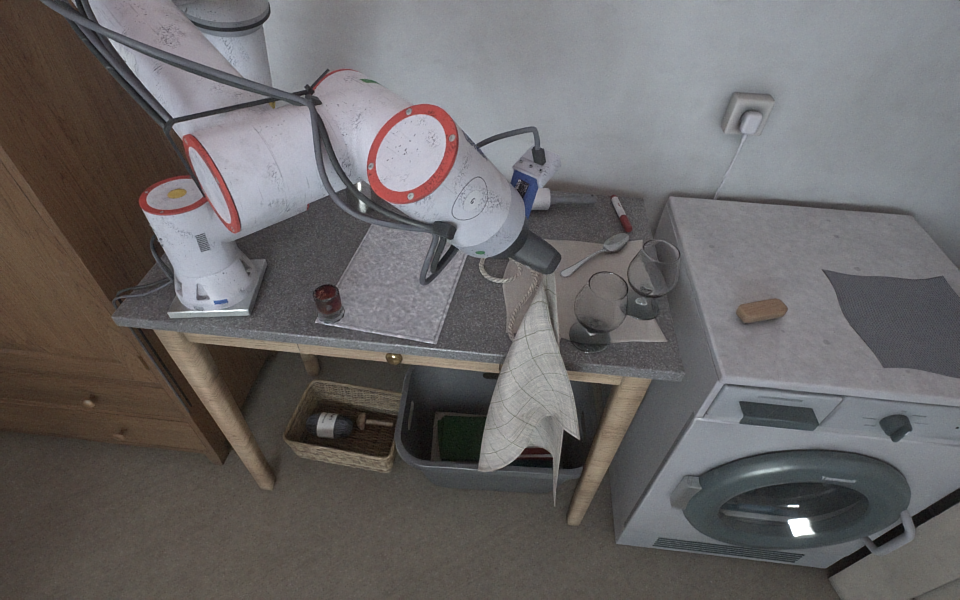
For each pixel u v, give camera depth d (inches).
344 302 38.94
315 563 56.19
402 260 42.62
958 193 49.11
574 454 61.72
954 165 47.20
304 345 40.41
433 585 54.93
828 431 38.06
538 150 19.10
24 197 35.19
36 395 55.62
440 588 54.74
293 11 43.74
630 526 53.82
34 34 33.81
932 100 43.40
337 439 66.67
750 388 35.36
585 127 48.36
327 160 15.81
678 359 36.02
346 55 45.92
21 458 63.98
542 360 29.25
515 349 28.94
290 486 62.32
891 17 39.44
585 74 44.90
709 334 37.51
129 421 57.70
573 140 49.42
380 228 45.68
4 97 32.23
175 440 59.94
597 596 54.59
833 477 39.18
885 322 38.58
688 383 40.62
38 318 45.35
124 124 42.27
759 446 40.29
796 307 39.53
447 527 59.32
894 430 35.22
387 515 60.13
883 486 39.43
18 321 46.01
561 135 49.18
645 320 38.60
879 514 42.74
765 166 49.23
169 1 18.72
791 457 39.59
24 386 54.46
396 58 45.64
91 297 42.33
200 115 14.68
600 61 43.99
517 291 40.50
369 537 58.30
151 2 17.83
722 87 44.45
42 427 61.26
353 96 16.54
